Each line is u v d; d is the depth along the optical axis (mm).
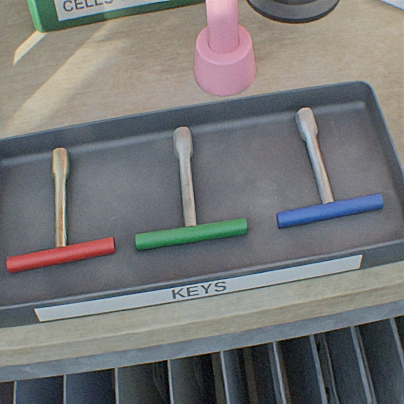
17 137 504
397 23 596
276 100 514
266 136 515
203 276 416
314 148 489
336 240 453
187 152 496
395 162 465
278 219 455
